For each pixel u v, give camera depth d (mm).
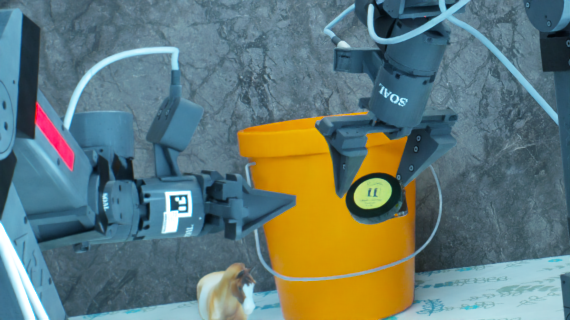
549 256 1903
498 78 1891
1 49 766
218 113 1863
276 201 1138
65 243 967
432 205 1889
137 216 1048
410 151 1239
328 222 1556
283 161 1555
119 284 1859
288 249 1581
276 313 1710
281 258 1594
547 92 1897
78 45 1847
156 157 1085
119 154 1046
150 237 1070
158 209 1059
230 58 1862
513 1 1890
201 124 1862
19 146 850
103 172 980
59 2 1844
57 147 896
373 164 1567
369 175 1207
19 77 789
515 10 1891
